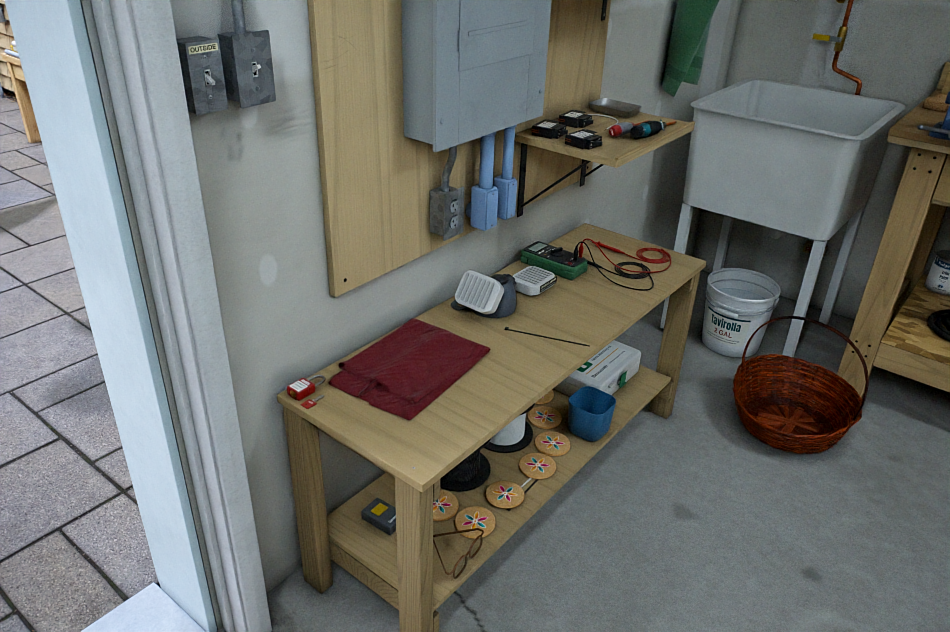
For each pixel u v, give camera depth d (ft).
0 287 9.868
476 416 4.881
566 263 6.575
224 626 5.479
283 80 4.330
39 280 10.066
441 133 4.989
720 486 6.972
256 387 4.980
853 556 6.284
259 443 5.180
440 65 4.758
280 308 4.910
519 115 5.623
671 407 7.814
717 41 9.007
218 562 5.101
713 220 10.477
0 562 5.999
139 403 4.593
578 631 5.582
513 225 6.805
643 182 8.703
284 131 4.457
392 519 5.681
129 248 3.930
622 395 7.282
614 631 5.591
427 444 4.627
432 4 4.610
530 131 6.277
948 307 8.272
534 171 6.665
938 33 8.033
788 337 8.327
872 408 8.088
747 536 6.445
